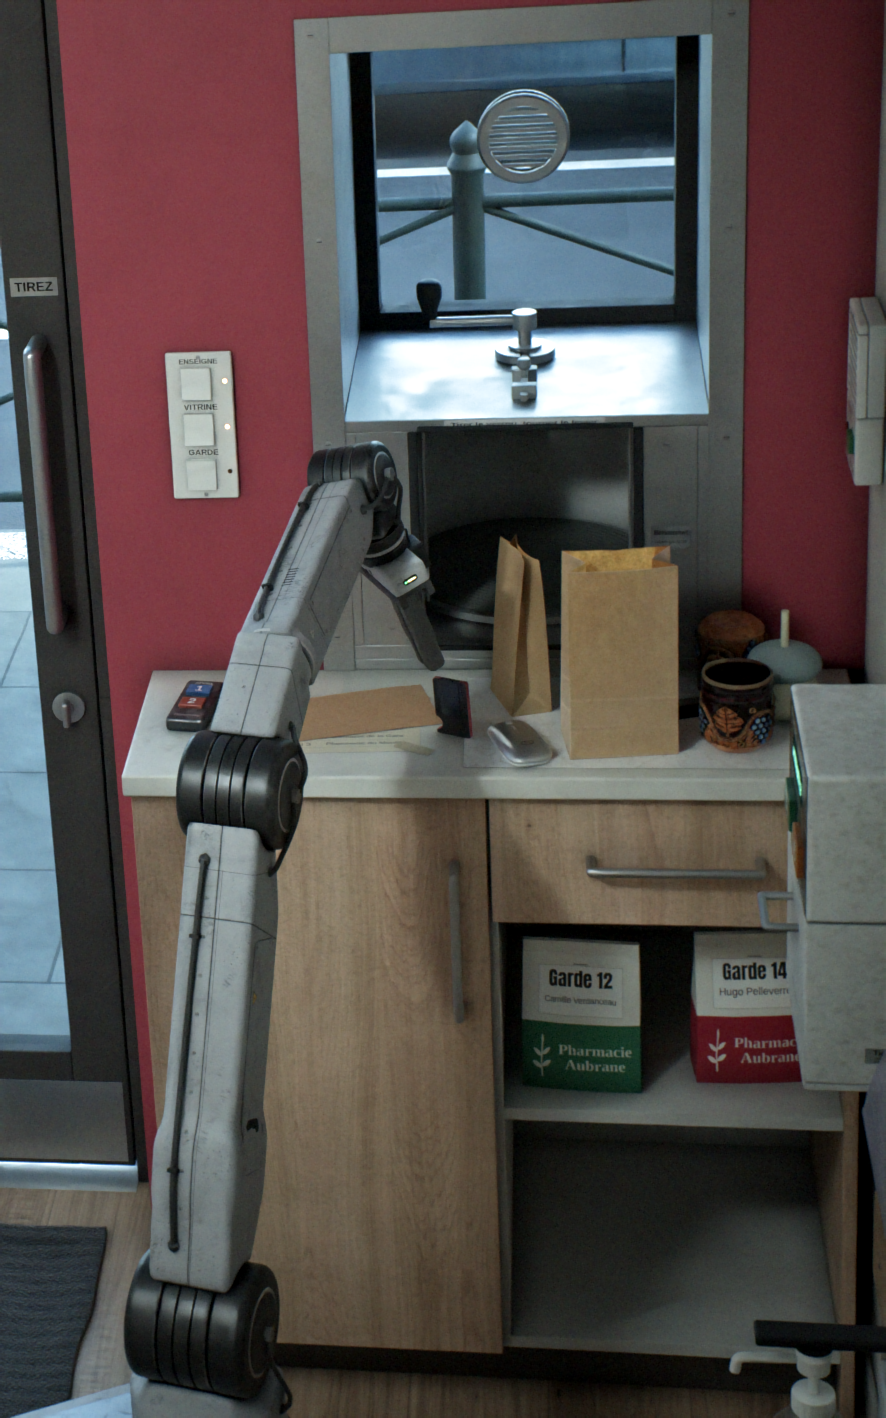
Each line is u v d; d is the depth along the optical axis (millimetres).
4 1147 4417
